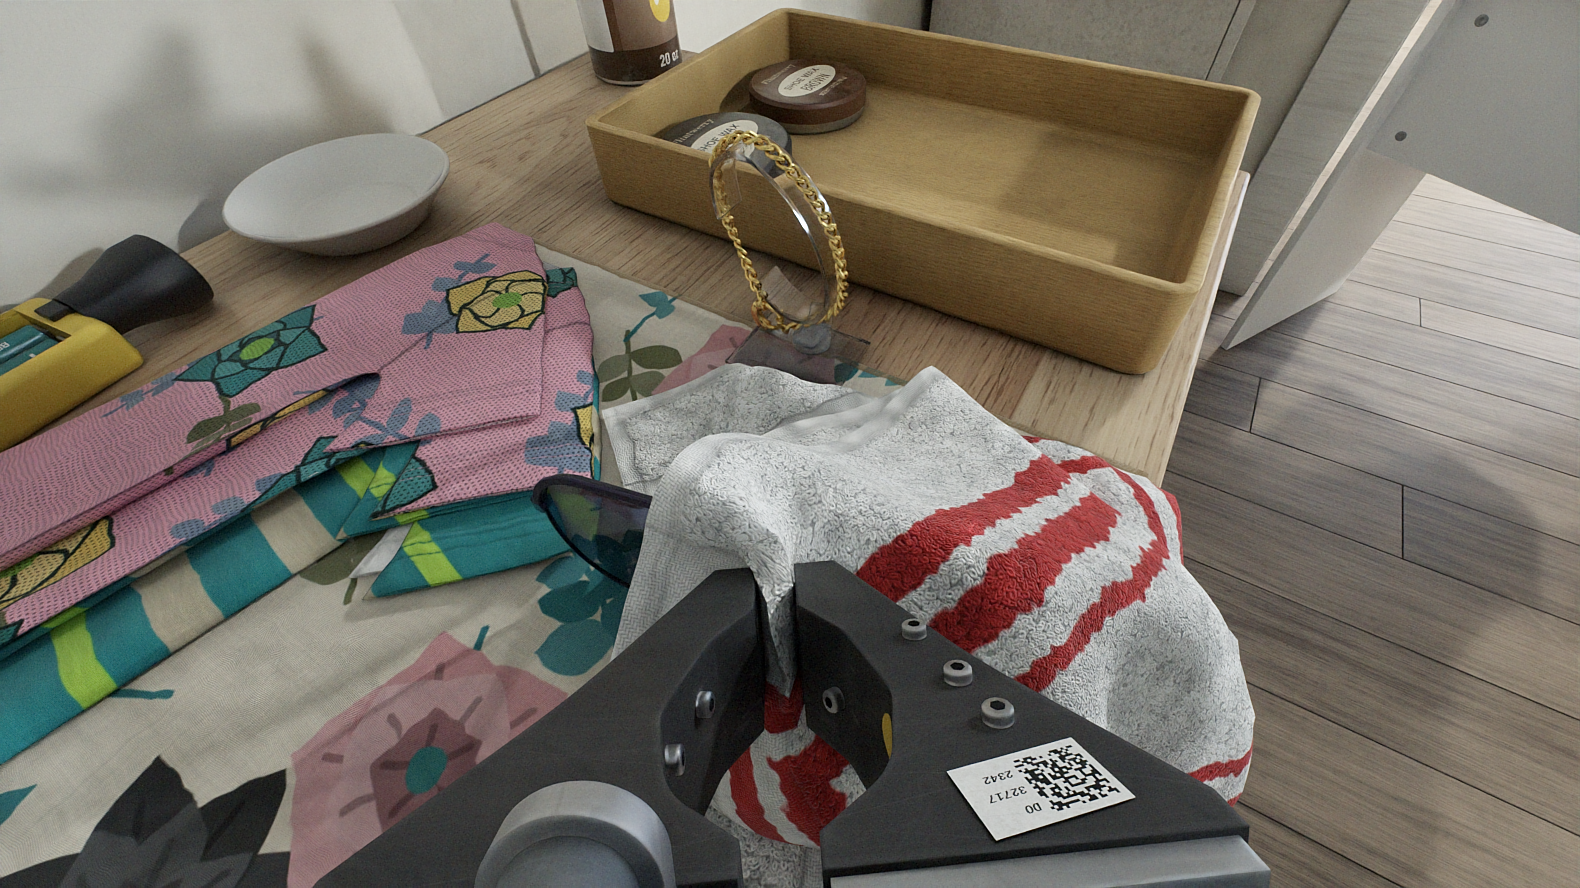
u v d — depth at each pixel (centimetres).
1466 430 127.1
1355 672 97.3
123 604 20.1
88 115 30.5
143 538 20.6
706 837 6.5
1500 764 88.9
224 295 31.3
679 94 37.5
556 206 36.0
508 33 46.6
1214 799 6.5
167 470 22.0
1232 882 5.8
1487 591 105.2
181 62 32.5
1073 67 36.7
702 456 14.1
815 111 38.3
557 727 8.5
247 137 36.0
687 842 6.5
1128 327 24.8
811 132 39.4
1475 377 136.3
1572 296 152.8
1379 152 107.9
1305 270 134.6
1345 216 125.5
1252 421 129.7
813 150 38.3
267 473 22.4
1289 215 138.7
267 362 25.9
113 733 18.1
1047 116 39.1
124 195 32.6
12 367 25.2
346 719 18.2
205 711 18.4
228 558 21.1
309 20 36.4
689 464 13.7
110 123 31.2
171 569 20.9
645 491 22.6
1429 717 93.0
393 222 31.5
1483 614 102.7
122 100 31.3
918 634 10.1
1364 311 150.8
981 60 38.9
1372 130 105.9
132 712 18.4
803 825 13.7
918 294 29.0
